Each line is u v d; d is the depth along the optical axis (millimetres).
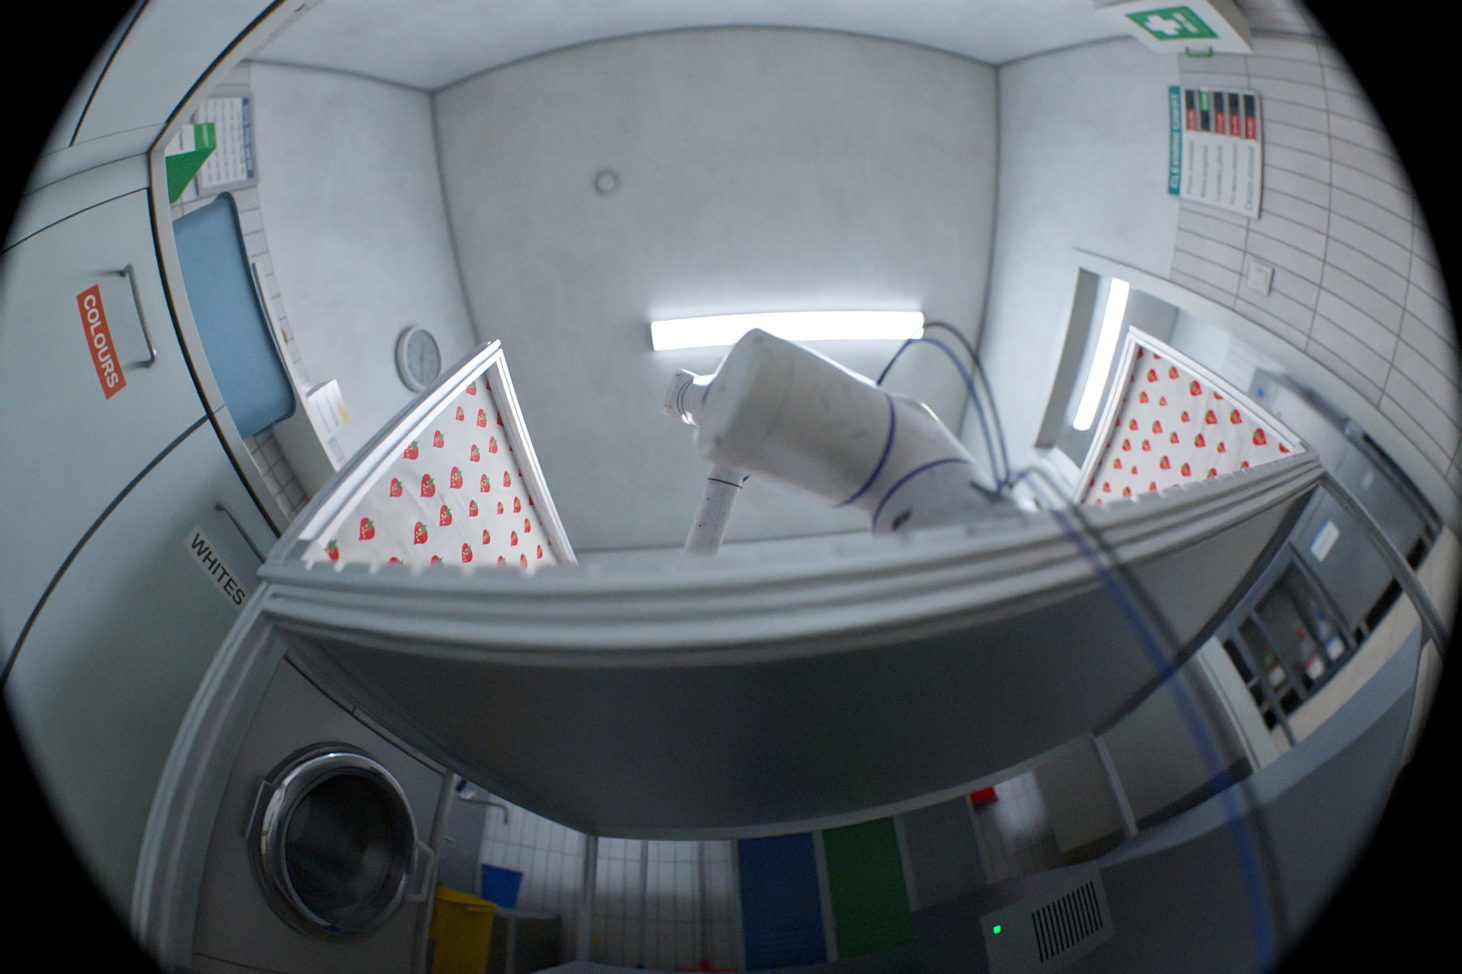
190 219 221
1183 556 258
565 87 1370
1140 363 869
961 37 1029
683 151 1623
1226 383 530
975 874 854
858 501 456
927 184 1695
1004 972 198
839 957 712
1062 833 947
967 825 1023
